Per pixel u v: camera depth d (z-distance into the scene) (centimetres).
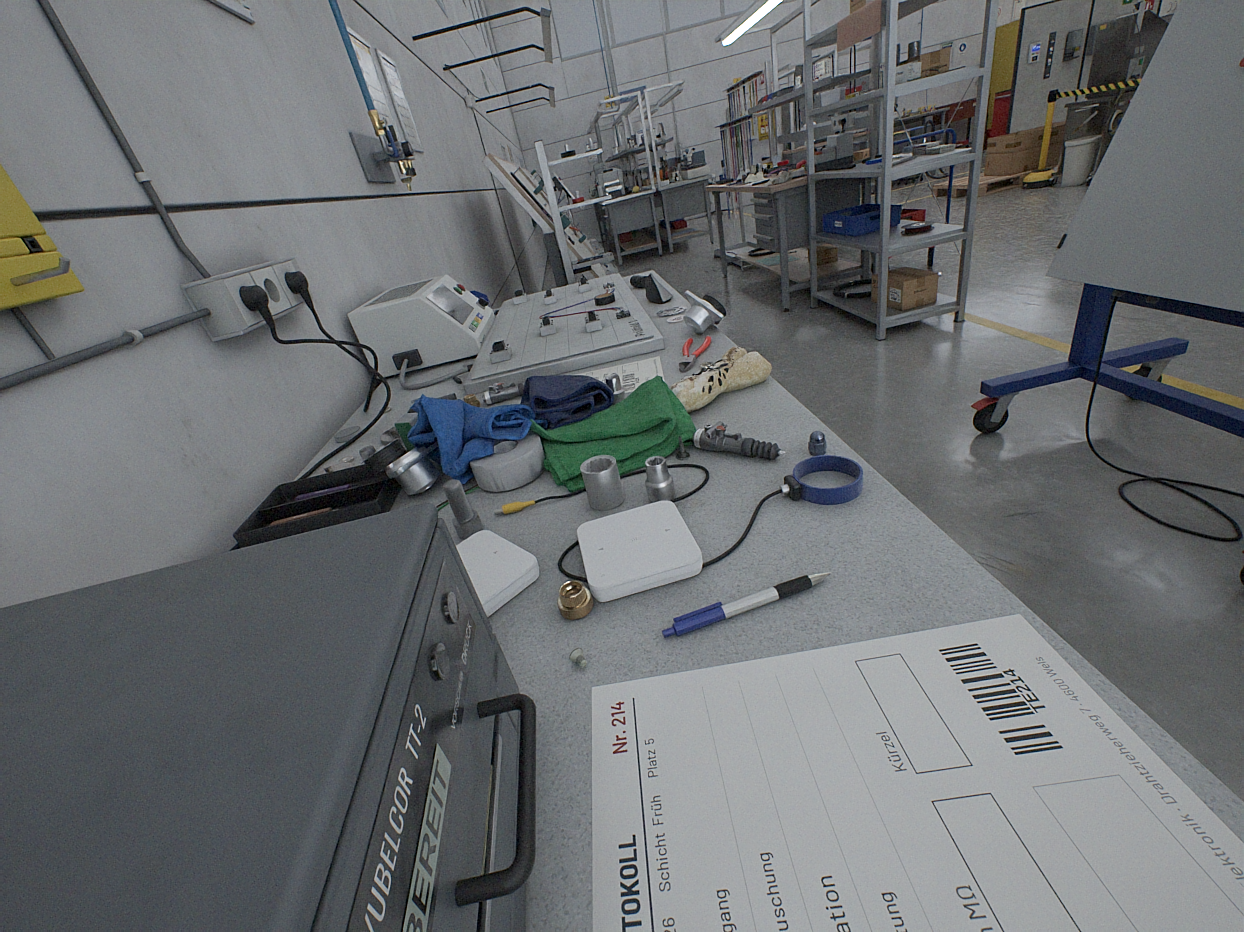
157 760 16.8
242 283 81.4
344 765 15.4
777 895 25.4
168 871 13.5
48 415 53.8
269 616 22.2
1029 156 613.6
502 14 266.4
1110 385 184.4
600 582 44.7
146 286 69.5
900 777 28.7
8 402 50.5
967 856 25.1
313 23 145.5
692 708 34.9
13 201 51.7
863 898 24.6
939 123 1010.5
